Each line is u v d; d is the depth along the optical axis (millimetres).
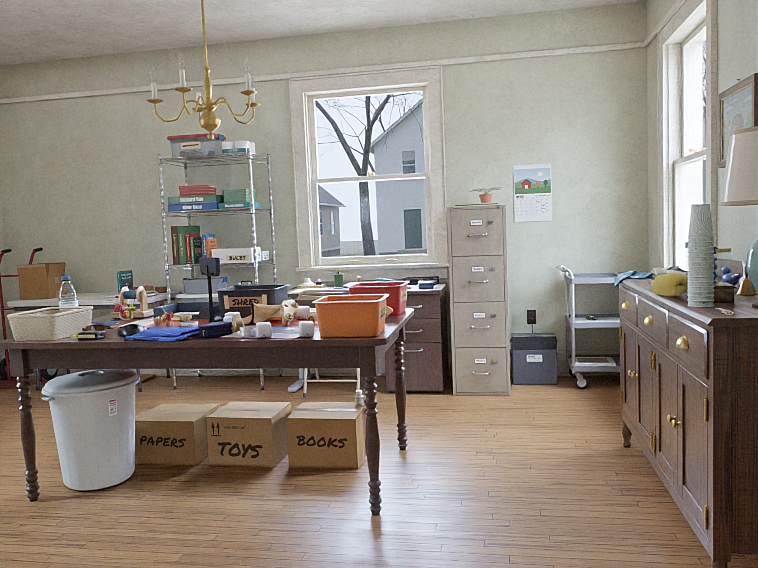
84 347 2855
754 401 1920
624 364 3320
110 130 5580
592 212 4926
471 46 4977
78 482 3109
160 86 5436
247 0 4371
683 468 2285
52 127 5677
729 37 3086
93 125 5605
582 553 2360
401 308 3333
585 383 4613
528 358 4799
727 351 1913
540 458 3319
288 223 5367
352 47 5142
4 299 5847
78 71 5585
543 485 2980
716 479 1951
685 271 3254
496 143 5008
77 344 2860
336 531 2613
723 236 3242
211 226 5492
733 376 1924
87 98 5592
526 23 4890
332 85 5178
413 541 2503
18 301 5177
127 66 5500
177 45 5336
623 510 2691
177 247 5098
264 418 3329
